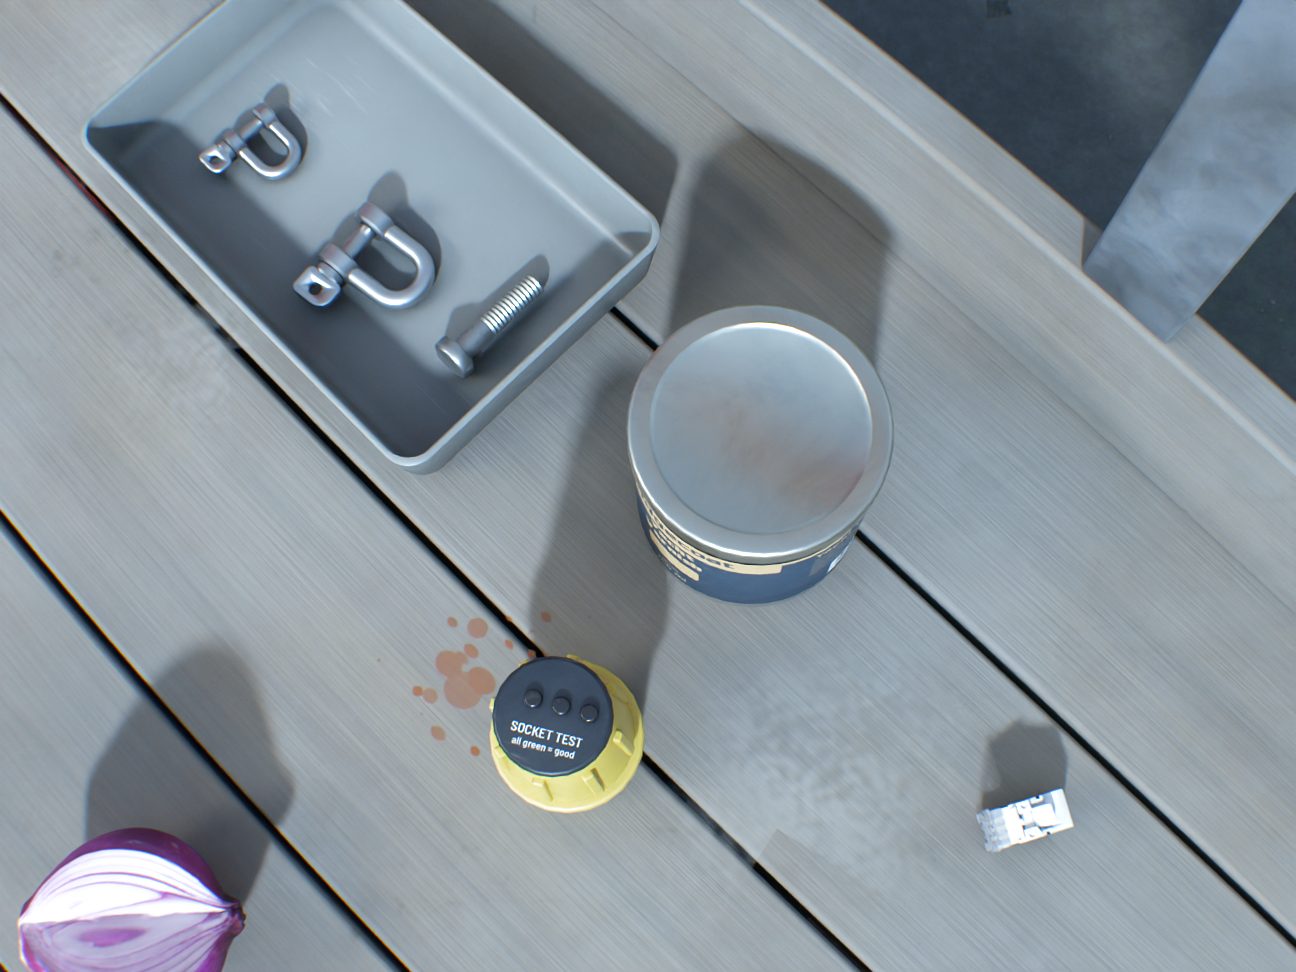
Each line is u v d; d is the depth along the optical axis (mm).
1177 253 435
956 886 522
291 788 532
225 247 589
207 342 581
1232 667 543
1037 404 572
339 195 595
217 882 493
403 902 521
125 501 563
